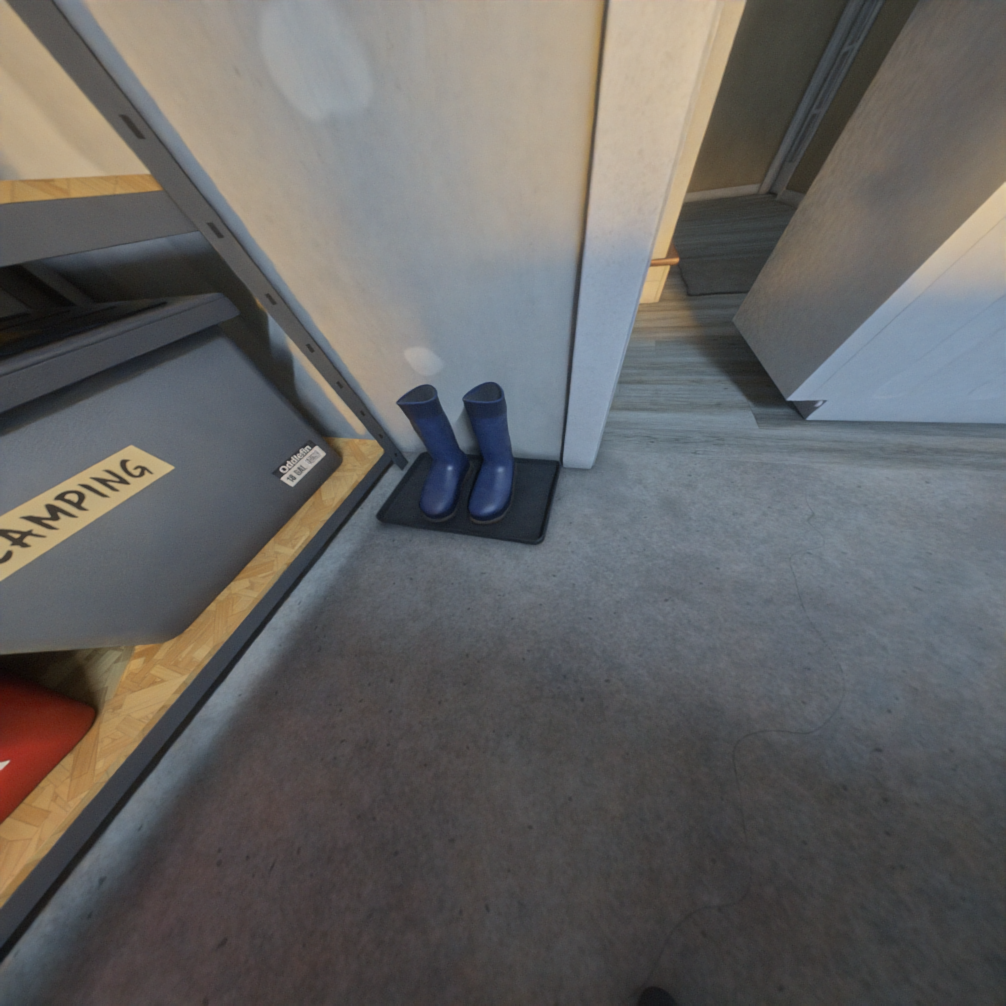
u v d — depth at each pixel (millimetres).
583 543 533
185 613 401
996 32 370
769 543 493
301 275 397
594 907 273
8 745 283
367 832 321
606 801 317
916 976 234
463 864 299
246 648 473
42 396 252
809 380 597
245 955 277
